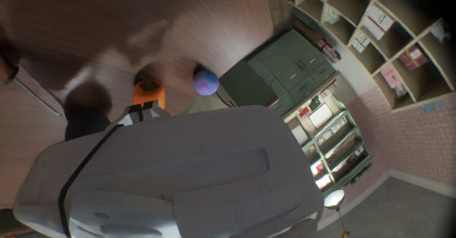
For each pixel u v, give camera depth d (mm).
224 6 113
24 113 71
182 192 55
